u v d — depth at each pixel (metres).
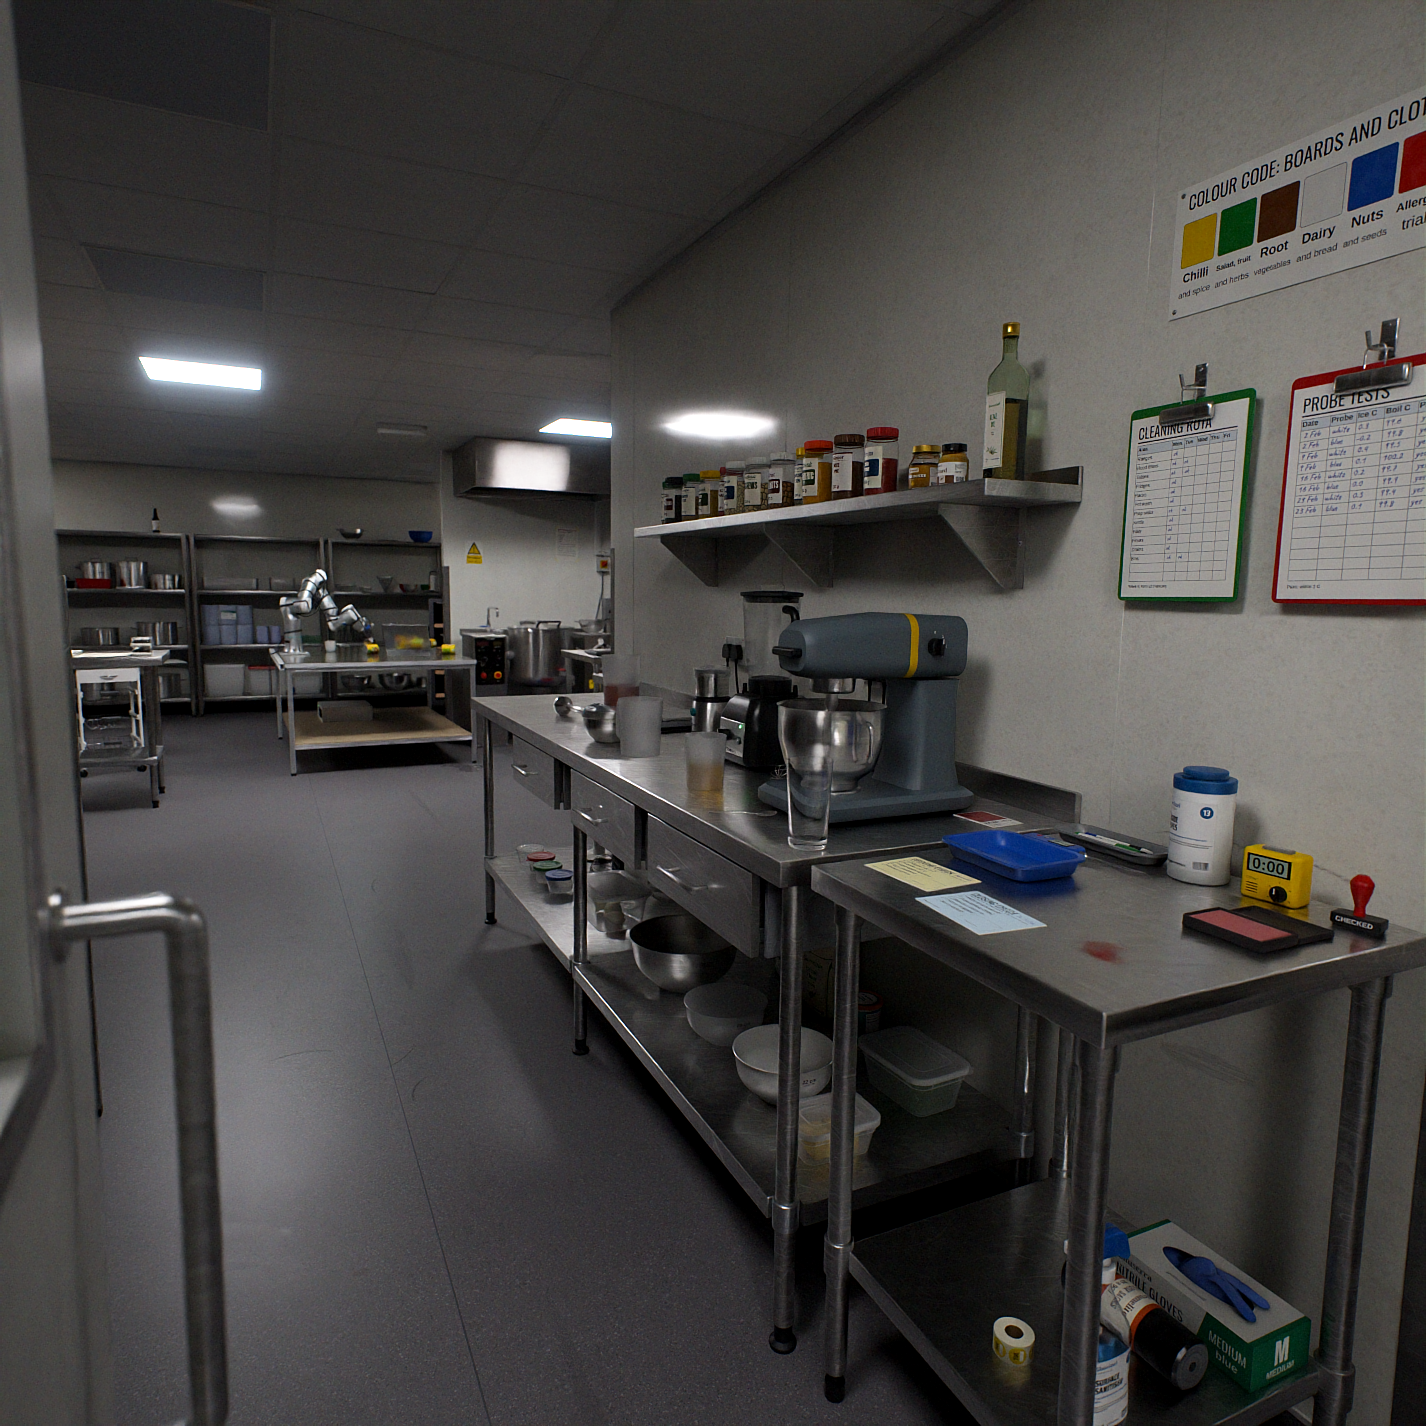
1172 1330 1.306
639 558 3.795
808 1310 1.782
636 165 2.609
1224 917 1.248
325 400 6.007
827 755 1.769
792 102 2.264
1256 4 1.435
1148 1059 1.686
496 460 7.400
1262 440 1.449
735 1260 1.910
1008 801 1.949
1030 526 1.883
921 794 1.834
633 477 3.812
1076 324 1.760
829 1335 1.569
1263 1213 1.505
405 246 3.260
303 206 2.934
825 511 2.129
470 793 6.155
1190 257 1.543
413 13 1.941
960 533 1.846
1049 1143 1.911
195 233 3.180
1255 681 1.475
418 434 6.897
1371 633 1.321
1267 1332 1.310
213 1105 0.514
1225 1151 1.559
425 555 10.755
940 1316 1.413
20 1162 0.391
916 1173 1.764
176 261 3.442
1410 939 1.220
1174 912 1.306
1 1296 0.359
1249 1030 1.510
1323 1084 1.409
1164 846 1.564
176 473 9.630
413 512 10.645
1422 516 1.234
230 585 9.532
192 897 4.060
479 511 8.321
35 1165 0.415
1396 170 1.270
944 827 1.758
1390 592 1.271
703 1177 2.175
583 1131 2.351
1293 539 1.385
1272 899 1.334
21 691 0.412
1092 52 1.706
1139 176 1.627
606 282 3.602
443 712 9.874
